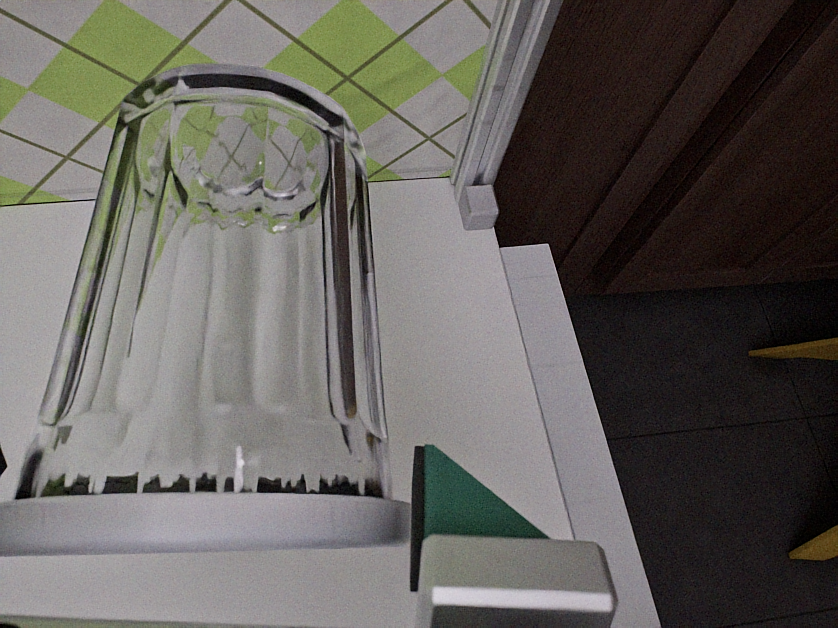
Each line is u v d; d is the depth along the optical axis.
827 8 0.586
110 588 0.268
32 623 0.082
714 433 1.105
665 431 1.095
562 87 0.623
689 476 1.066
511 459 0.313
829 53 0.619
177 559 0.276
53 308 0.317
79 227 0.338
